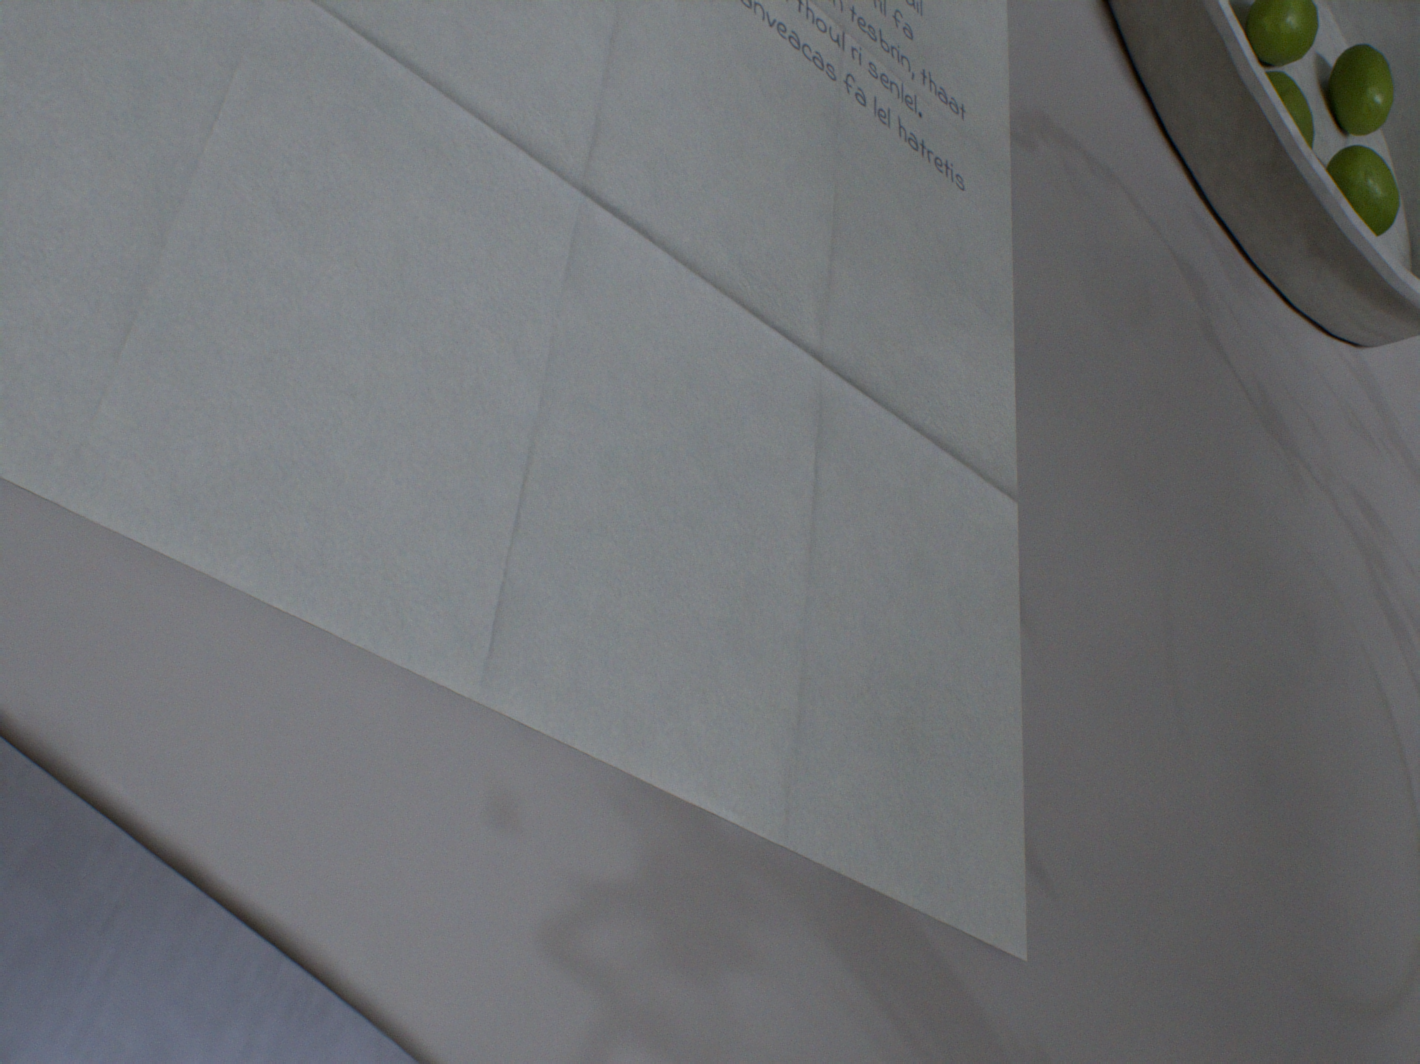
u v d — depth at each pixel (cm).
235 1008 9.0
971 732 16.5
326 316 12.5
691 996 12.6
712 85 17.7
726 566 14.8
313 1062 9.2
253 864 10.4
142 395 11.1
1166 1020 17.1
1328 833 21.5
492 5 15.5
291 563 11.4
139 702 10.3
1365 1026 20.2
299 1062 9.1
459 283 13.7
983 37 23.2
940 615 16.9
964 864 15.6
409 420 12.7
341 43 13.8
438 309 13.4
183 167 12.1
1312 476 25.9
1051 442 20.2
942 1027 14.6
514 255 14.3
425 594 12.2
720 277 16.4
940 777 15.8
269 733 10.9
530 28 15.8
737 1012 12.9
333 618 11.5
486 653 12.4
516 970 11.6
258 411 11.7
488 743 12.2
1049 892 16.5
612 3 16.9
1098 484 20.6
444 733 11.9
